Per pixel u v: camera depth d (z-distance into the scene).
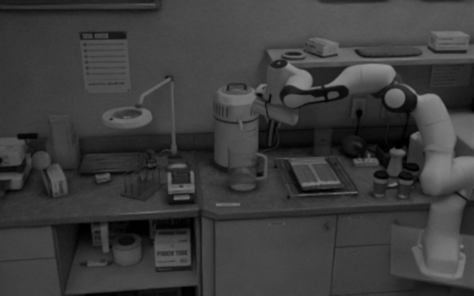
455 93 2.898
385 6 2.670
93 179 2.518
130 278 2.512
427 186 1.894
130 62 2.622
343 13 2.657
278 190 2.440
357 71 2.046
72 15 2.506
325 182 2.440
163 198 2.363
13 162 2.401
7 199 2.343
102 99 2.675
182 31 2.595
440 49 2.612
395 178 2.561
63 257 2.422
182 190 2.320
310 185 2.415
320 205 2.324
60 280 2.387
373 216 2.382
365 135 2.904
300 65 2.469
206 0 2.553
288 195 2.372
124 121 2.264
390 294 2.562
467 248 2.127
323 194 2.356
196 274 2.544
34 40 2.528
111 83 2.648
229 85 2.527
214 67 2.682
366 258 2.465
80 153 2.749
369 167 2.664
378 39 2.730
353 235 2.408
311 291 2.499
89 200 2.341
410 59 2.525
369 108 2.870
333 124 2.881
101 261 2.593
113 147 2.758
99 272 2.551
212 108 2.763
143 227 2.903
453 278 1.944
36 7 2.457
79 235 2.831
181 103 2.733
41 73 2.591
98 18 2.525
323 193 2.420
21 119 2.665
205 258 2.381
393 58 2.538
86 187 2.447
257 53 2.681
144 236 2.826
